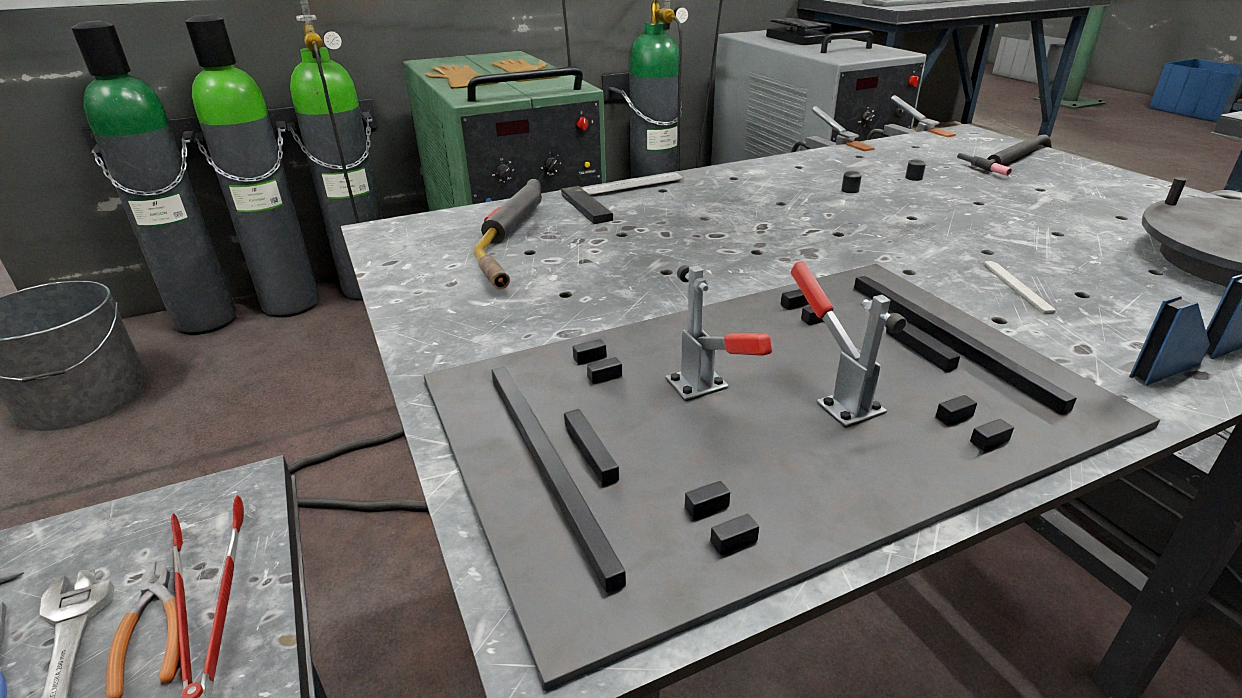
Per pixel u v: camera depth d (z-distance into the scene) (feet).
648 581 1.456
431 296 2.609
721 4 8.689
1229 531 3.342
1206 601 4.292
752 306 2.463
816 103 7.781
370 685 4.273
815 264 2.811
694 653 1.342
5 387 6.190
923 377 2.079
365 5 7.754
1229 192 3.777
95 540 2.600
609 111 9.578
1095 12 15.785
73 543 2.589
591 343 2.175
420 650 4.473
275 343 7.706
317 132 7.429
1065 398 1.906
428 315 2.485
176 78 7.339
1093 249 2.906
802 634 4.543
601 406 1.973
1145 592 3.802
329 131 7.436
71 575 2.463
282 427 6.438
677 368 2.133
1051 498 1.685
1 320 6.601
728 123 9.467
